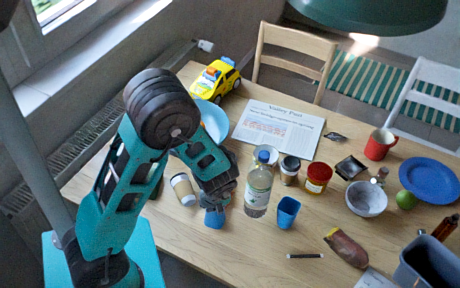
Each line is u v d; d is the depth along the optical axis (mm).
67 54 1482
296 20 3419
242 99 1677
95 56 1481
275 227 1292
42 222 1413
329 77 2959
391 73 3018
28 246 1533
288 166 1320
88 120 1566
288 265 1210
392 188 1410
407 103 2807
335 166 1439
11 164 1348
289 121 1592
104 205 723
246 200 1258
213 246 1241
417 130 2650
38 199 893
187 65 1808
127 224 747
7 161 1327
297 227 1295
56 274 995
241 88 1721
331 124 1602
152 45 1822
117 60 1637
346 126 1598
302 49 1892
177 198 1349
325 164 1344
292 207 1272
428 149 1535
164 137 616
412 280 1114
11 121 712
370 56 3155
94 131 1576
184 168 1432
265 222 1303
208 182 792
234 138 1524
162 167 681
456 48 2911
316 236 1277
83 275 777
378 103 2795
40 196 880
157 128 593
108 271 805
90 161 1436
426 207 1364
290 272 1196
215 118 1543
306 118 1607
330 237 1232
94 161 1437
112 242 762
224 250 1234
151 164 682
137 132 625
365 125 1606
